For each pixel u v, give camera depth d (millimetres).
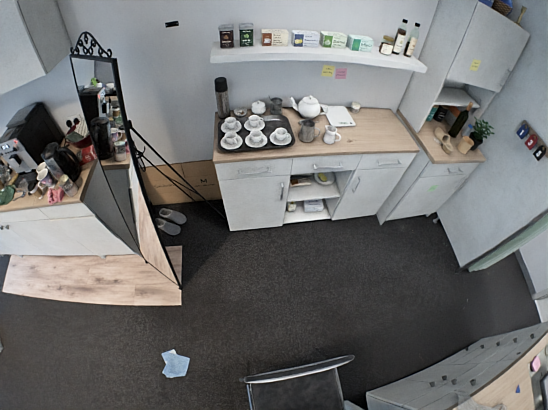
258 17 1012
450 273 1755
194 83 1280
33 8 522
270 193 1537
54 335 1308
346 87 1426
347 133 1382
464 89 1403
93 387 1141
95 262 1736
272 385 976
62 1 669
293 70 1298
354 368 1364
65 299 1507
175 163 1795
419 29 1068
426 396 774
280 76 1324
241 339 1491
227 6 942
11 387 900
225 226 2006
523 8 619
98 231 1328
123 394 1160
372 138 1369
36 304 1422
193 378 1305
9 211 1014
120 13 841
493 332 1381
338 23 1064
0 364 984
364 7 982
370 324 1549
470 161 1329
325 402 919
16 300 1392
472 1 678
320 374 1008
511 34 735
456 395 631
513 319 1411
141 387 1216
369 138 1367
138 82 1193
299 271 1798
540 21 600
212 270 1781
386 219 1939
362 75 1354
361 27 1083
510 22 677
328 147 1301
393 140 1373
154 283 1687
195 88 1309
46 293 1501
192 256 1838
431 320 1528
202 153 1761
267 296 1680
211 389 1270
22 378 995
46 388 1022
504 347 847
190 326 1522
